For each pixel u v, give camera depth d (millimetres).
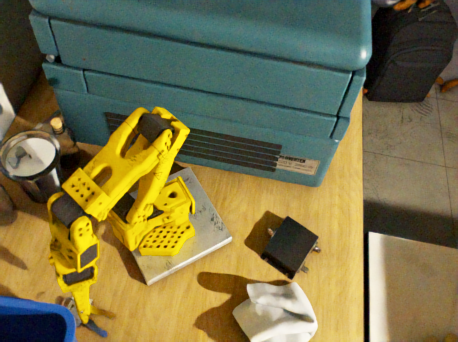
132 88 642
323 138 662
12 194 734
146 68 611
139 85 635
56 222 520
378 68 2012
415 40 1881
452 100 2198
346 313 668
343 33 541
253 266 698
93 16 556
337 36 539
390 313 673
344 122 623
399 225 1795
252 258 705
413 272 712
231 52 567
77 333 625
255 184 780
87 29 574
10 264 671
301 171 730
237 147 704
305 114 624
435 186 1911
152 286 669
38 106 837
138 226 602
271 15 549
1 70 754
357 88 574
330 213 759
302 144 676
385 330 659
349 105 601
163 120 543
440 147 2030
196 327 641
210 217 722
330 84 577
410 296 690
